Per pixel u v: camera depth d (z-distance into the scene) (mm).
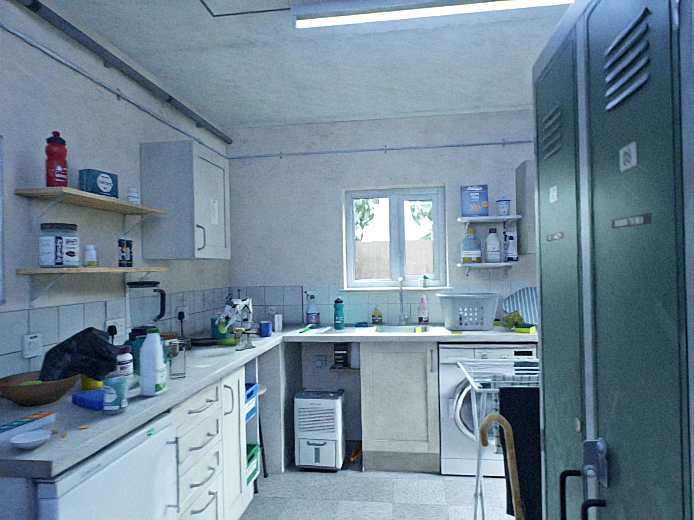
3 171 1680
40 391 1489
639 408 595
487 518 2448
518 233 3390
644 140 567
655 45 537
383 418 2999
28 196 1779
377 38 2322
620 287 641
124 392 1436
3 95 1688
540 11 2107
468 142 3495
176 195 2507
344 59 2548
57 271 1696
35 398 1495
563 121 858
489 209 3472
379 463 3058
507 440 1404
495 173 3468
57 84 1951
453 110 3425
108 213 2264
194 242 2494
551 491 986
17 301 1728
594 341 736
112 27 2164
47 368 1682
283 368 3122
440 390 2948
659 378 545
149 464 1497
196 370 2029
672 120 505
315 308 3516
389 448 2985
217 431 2065
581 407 796
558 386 922
